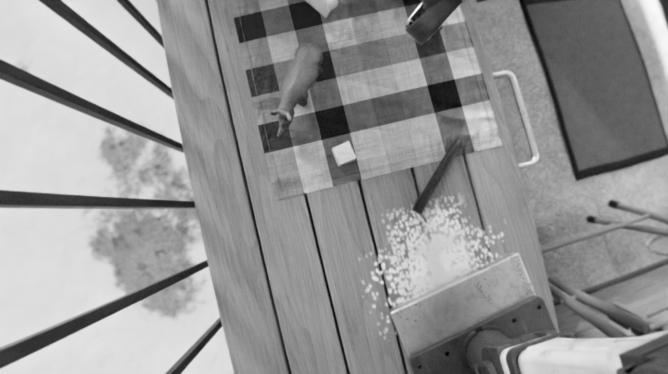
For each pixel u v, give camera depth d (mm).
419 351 482
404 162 523
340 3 543
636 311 572
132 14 613
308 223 514
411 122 529
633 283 943
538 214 1082
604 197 1090
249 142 523
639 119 1107
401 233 515
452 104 532
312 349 499
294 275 508
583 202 1088
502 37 1130
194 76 531
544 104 1113
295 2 542
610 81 1118
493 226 518
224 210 514
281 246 511
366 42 538
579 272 1069
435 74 535
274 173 519
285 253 510
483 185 523
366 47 537
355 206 518
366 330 503
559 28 1129
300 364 497
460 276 511
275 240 512
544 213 1083
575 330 799
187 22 538
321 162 521
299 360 498
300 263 509
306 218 515
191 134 523
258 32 537
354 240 513
